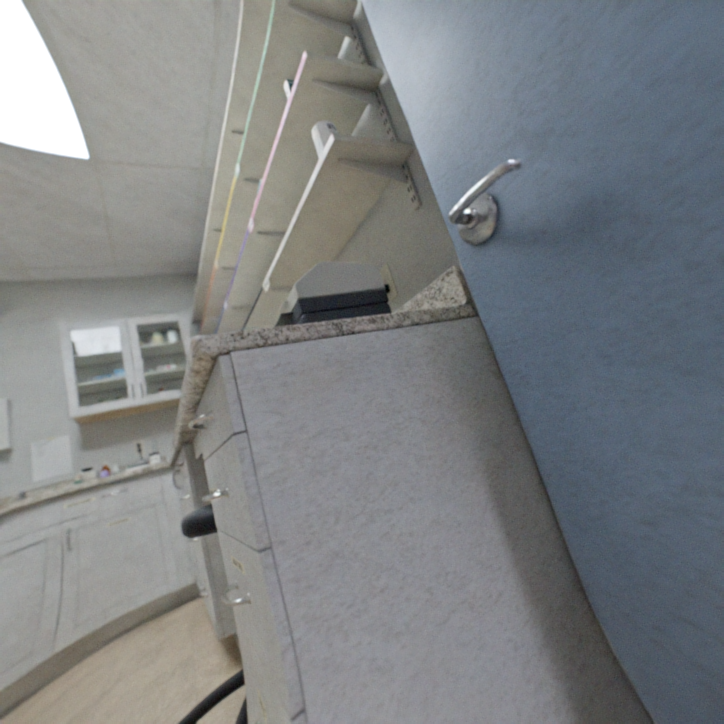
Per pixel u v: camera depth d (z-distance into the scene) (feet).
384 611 1.970
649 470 1.592
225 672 4.895
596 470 1.784
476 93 2.060
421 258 3.505
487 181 1.822
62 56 5.976
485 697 2.053
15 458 9.198
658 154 1.432
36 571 7.363
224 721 4.089
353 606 1.915
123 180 8.140
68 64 6.053
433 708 1.926
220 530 3.085
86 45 5.888
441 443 2.457
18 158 7.205
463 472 2.455
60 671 7.403
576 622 2.447
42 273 10.295
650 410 1.557
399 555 2.101
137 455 10.212
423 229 3.432
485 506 2.442
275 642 1.786
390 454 2.276
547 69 1.726
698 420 1.436
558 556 2.558
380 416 2.331
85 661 7.379
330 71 3.341
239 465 1.931
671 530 1.571
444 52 2.208
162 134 7.372
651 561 1.652
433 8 2.242
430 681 1.956
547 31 1.719
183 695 4.825
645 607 1.716
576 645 2.392
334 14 3.737
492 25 1.934
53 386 9.922
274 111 4.569
